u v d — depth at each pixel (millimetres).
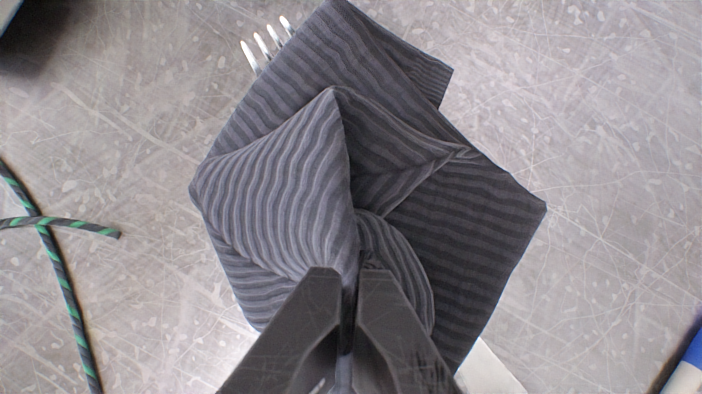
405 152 185
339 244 150
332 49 198
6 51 235
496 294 198
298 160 164
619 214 214
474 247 198
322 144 164
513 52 225
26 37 235
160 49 232
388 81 209
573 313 210
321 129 167
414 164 184
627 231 213
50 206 225
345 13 195
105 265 221
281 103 201
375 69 206
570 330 209
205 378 213
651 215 214
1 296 221
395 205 190
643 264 211
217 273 218
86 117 229
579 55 223
